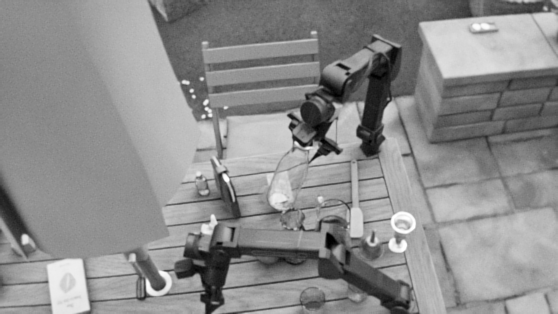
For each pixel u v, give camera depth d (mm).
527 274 2239
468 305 2191
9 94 665
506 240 2350
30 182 783
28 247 1636
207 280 1320
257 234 1222
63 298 1533
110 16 745
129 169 817
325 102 1308
